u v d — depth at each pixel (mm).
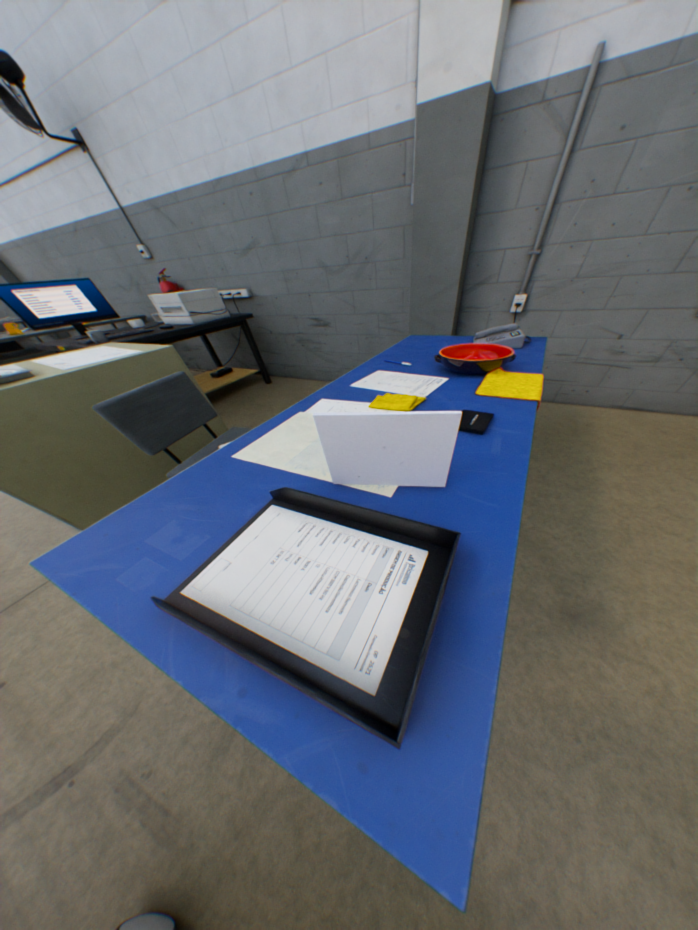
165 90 1669
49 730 764
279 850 576
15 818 640
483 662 306
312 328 2517
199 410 1170
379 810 229
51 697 826
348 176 1623
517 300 1704
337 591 381
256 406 2530
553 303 1677
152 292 3009
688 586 944
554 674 778
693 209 1229
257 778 661
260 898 534
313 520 492
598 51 1039
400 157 1478
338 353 2608
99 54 1669
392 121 1395
